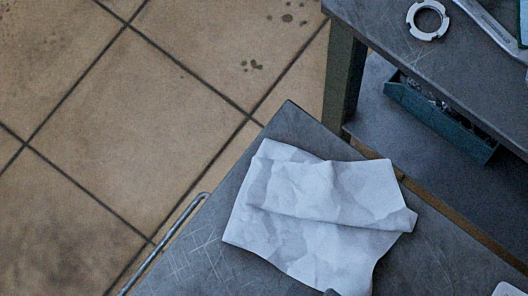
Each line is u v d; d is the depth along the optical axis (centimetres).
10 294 259.1
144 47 271.9
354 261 169.5
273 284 172.9
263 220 174.1
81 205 263.5
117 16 273.9
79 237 261.9
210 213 175.4
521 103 176.3
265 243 172.9
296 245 174.0
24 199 264.0
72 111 268.5
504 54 178.0
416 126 236.1
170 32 272.7
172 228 184.6
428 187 233.2
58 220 262.8
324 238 172.5
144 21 273.3
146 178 264.8
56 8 274.2
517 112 176.0
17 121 268.1
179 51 271.6
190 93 269.3
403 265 173.4
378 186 174.5
